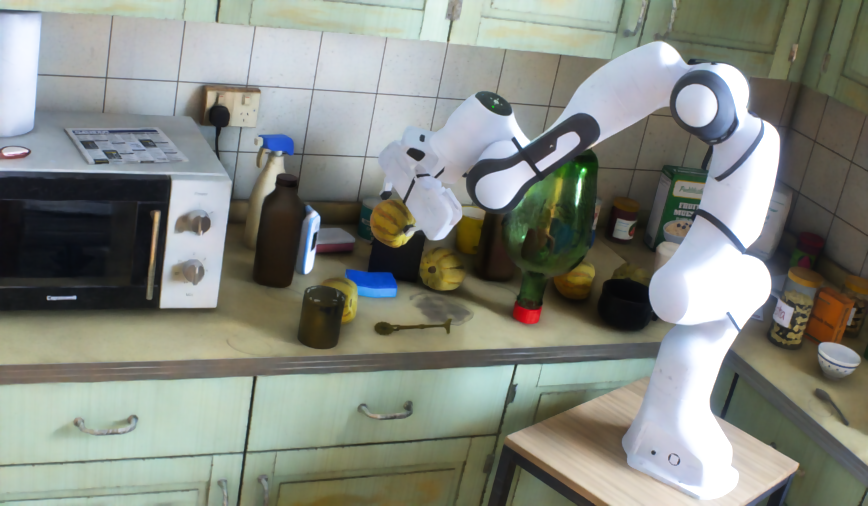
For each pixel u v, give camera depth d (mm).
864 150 2830
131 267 1992
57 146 1988
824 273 2948
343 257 2461
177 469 2034
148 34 2263
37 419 1872
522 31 2250
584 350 2298
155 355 1926
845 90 2480
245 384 2013
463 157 2006
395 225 2120
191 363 1939
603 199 2928
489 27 2216
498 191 1914
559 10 2264
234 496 2113
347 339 2120
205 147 2130
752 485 1988
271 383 2035
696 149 2983
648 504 1871
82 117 2155
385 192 2148
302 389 2068
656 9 2355
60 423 1894
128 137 2085
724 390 2452
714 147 1815
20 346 1858
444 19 2169
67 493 1967
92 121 2145
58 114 2146
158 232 1938
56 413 1882
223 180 1996
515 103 2693
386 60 2508
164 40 2283
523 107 2707
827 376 2374
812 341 2539
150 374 1914
